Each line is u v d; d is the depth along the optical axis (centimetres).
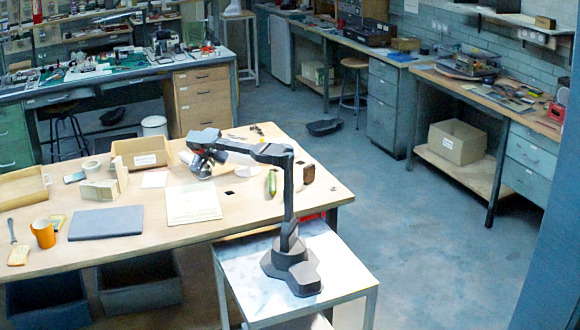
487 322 230.5
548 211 59.2
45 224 172.1
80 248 169.5
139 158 223.0
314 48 578.2
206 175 215.0
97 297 229.6
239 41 652.8
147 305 221.4
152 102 556.6
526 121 256.9
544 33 269.5
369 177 380.5
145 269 246.7
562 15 275.0
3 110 335.6
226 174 220.1
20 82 357.1
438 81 326.2
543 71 303.9
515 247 286.8
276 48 592.7
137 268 244.9
